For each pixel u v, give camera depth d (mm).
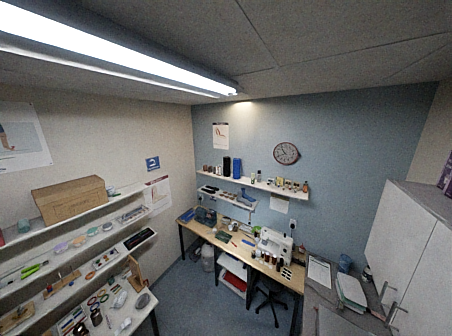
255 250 1811
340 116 1343
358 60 651
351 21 390
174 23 388
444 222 508
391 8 346
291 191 1633
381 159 1255
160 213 2118
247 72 793
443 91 962
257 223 2146
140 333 1714
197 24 393
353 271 1547
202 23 390
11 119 979
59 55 405
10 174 1003
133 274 1629
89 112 1314
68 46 358
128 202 1708
